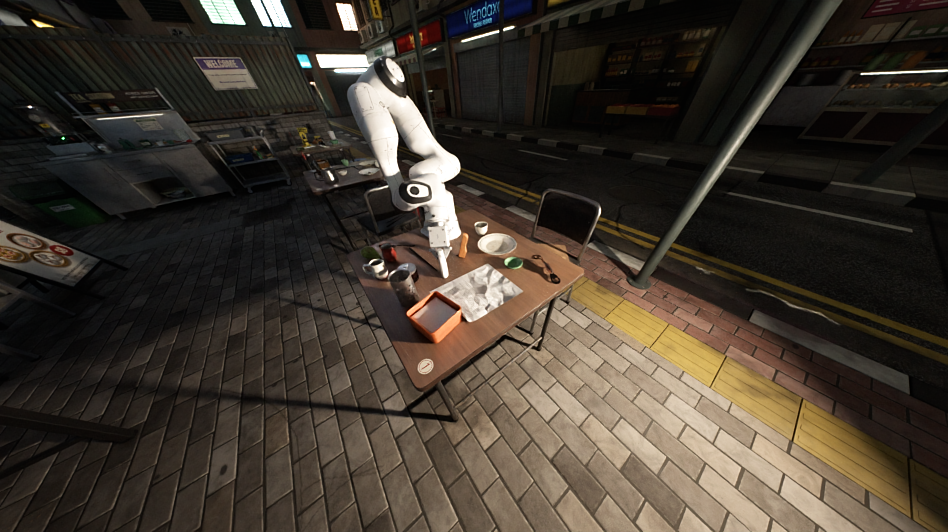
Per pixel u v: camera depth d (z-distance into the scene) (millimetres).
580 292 1746
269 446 1073
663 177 3566
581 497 893
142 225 3116
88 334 1659
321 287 1942
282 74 3842
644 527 827
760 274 1801
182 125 3416
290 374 1347
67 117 2962
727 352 1322
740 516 836
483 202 3164
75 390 1335
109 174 2956
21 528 902
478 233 1107
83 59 2831
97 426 1029
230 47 3413
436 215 783
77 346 1582
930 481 883
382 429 1106
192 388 1310
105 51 2875
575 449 1010
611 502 880
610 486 914
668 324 1500
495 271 899
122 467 1039
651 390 1183
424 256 1004
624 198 3015
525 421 1103
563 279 845
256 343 1529
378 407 1182
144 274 2215
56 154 2796
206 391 1292
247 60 3555
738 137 1046
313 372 1349
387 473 980
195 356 1474
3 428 1193
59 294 2038
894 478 894
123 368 1432
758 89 950
